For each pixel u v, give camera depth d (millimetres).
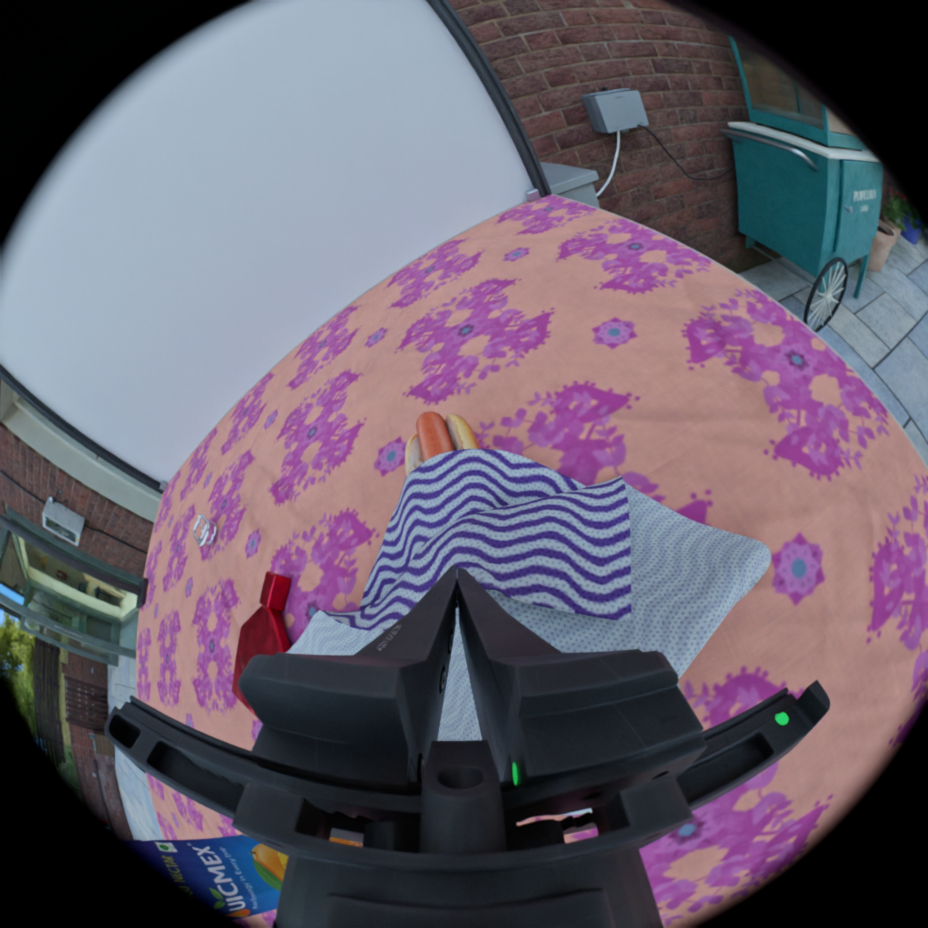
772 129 393
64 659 2469
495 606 87
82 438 412
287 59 150
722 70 330
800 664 80
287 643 207
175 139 169
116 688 2424
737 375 160
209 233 313
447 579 106
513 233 373
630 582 115
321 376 397
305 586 235
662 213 927
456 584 111
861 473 95
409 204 394
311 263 419
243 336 466
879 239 484
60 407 340
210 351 458
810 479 114
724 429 152
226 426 524
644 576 127
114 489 1364
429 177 367
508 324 275
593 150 724
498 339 271
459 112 291
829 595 85
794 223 597
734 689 93
